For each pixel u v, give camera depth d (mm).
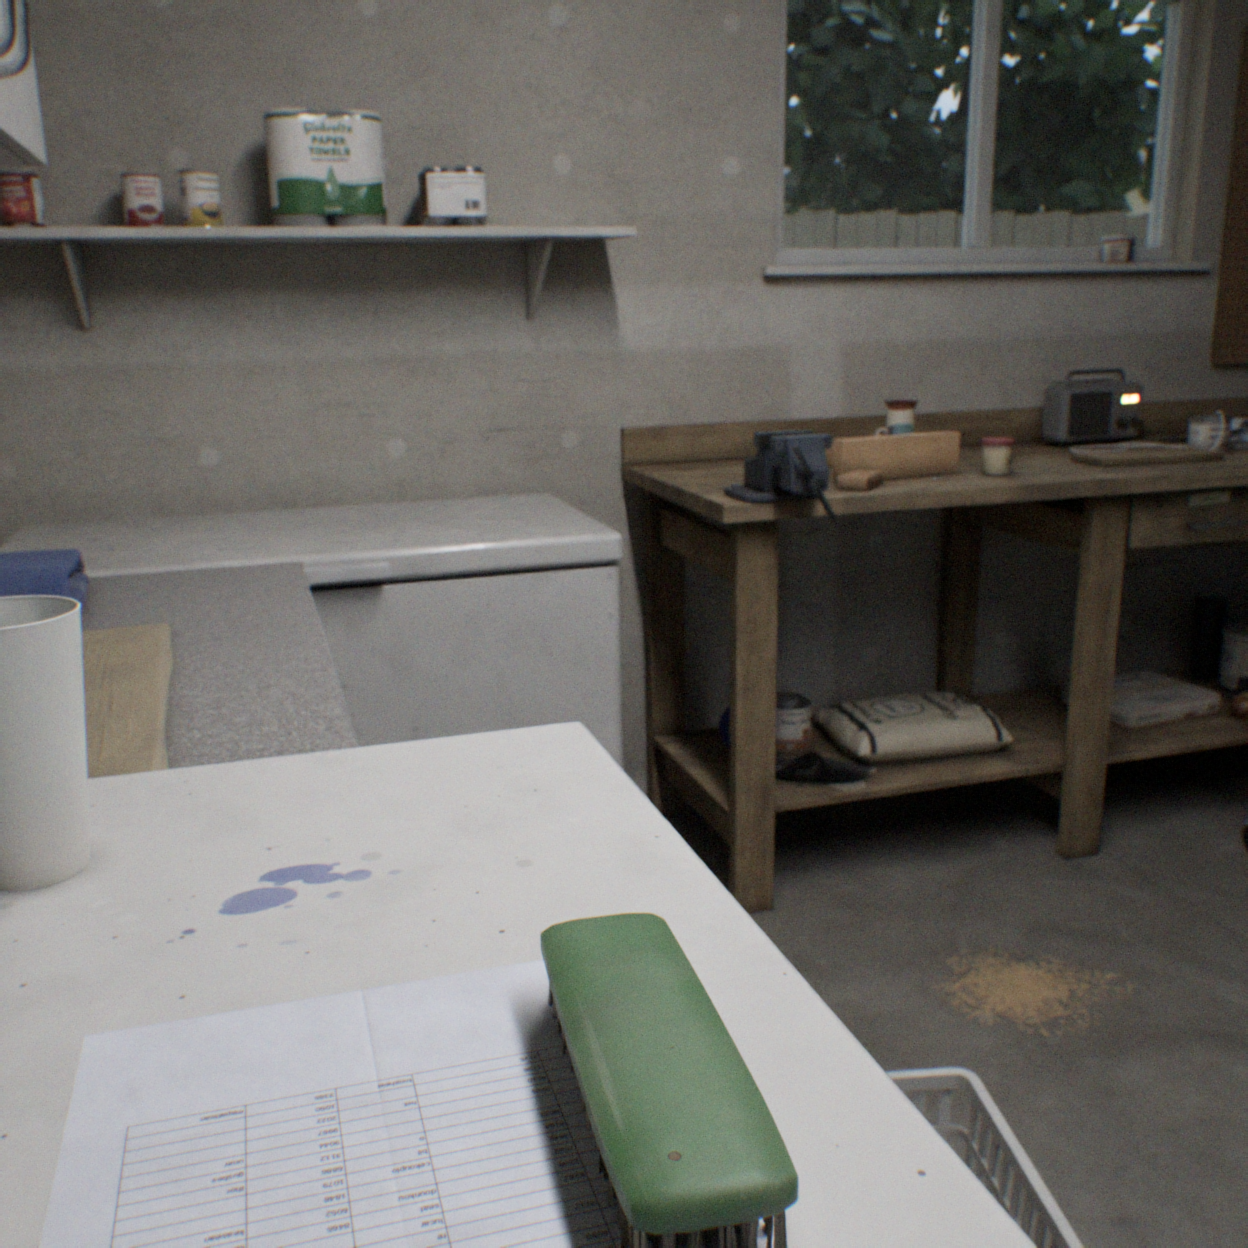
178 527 2456
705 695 3182
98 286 2544
